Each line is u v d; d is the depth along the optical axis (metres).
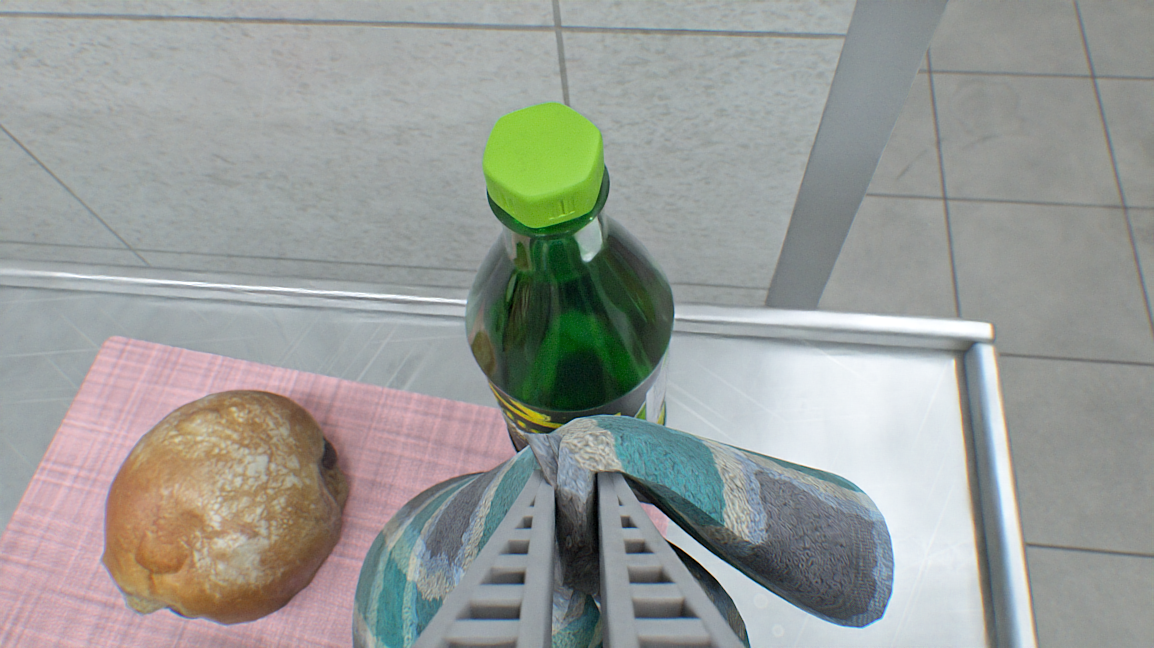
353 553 0.366
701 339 0.405
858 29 0.300
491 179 0.174
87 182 0.459
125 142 0.419
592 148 0.174
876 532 0.169
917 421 0.378
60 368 0.423
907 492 0.363
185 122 0.398
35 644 0.357
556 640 0.170
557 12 0.310
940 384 0.385
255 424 0.342
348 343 0.418
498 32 0.322
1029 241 1.386
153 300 0.438
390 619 0.243
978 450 0.363
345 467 0.385
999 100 1.529
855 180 0.380
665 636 0.093
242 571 0.320
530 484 0.141
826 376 0.391
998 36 1.601
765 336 0.400
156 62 0.361
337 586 0.360
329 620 0.353
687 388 0.393
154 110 0.392
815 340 0.400
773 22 0.303
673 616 0.102
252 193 0.450
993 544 0.340
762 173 0.384
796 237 0.428
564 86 0.346
